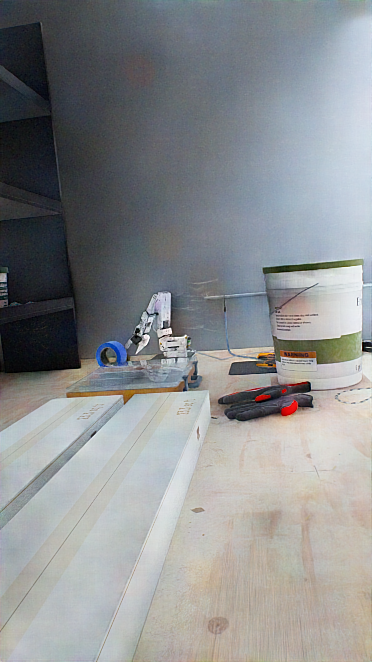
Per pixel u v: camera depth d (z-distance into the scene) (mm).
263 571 639
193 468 967
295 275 1483
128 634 499
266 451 1052
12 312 1703
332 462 965
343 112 2245
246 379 1751
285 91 2268
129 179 2412
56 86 2405
